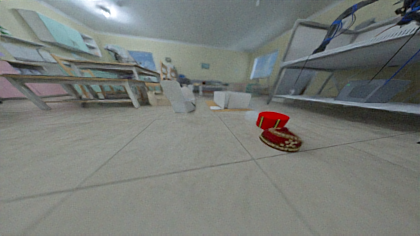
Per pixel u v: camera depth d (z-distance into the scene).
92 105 1.223
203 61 4.145
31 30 1.817
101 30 2.959
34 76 0.788
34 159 0.349
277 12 2.062
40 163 0.332
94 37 3.006
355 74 1.650
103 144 0.446
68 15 2.340
